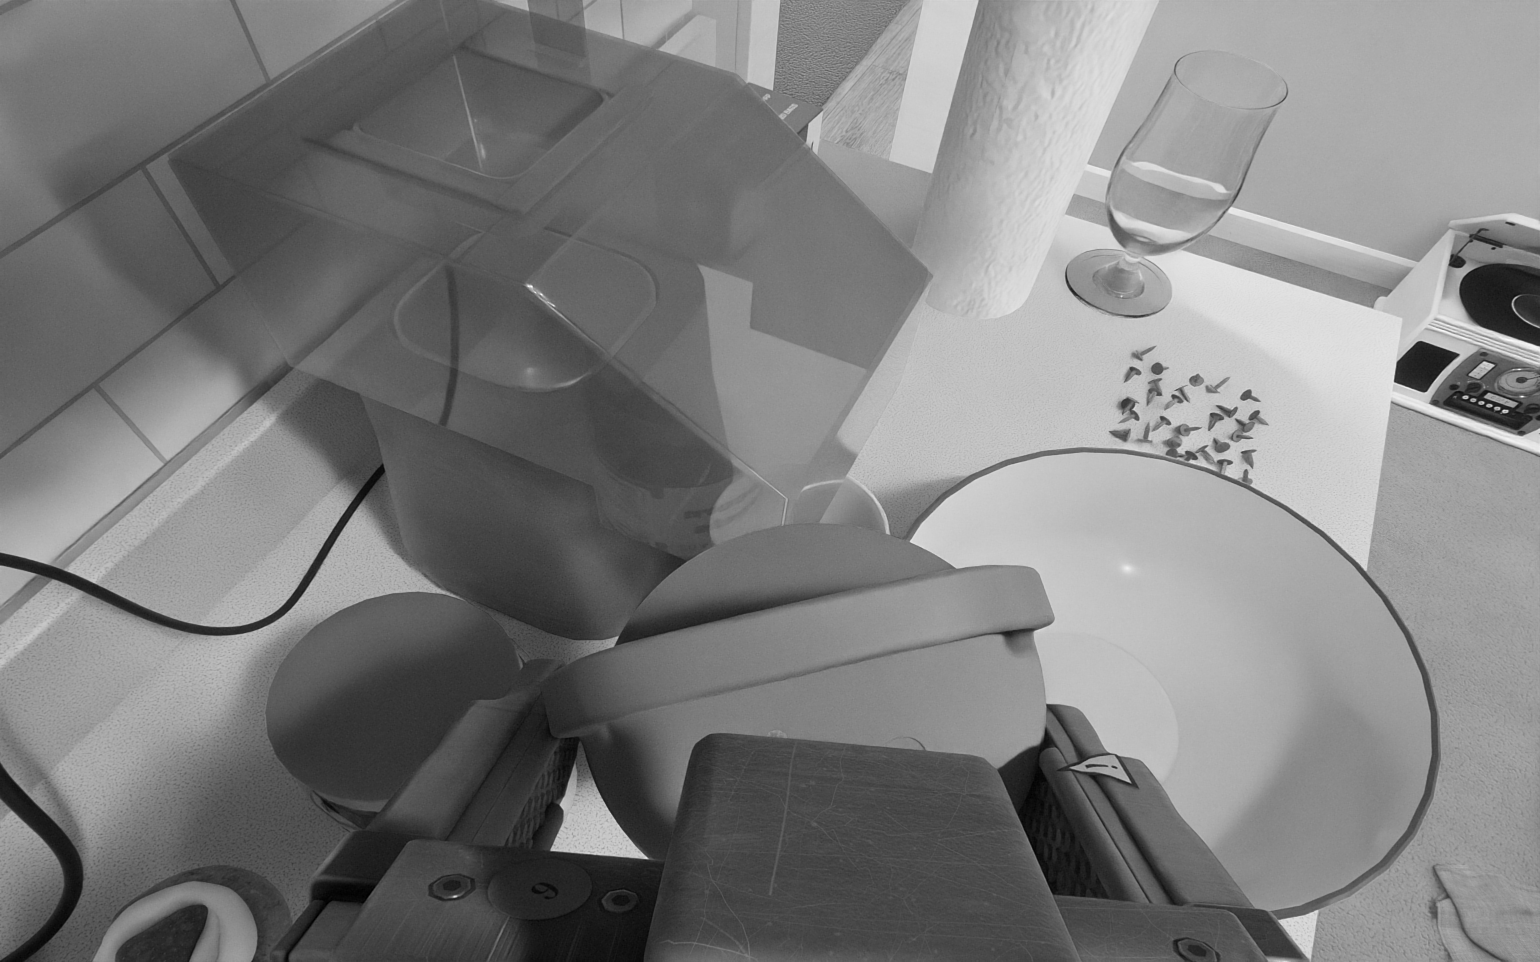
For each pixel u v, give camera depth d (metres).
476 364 0.323
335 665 0.330
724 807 0.083
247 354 0.492
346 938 0.091
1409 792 0.401
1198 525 0.510
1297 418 0.661
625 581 0.473
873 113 2.394
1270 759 0.479
